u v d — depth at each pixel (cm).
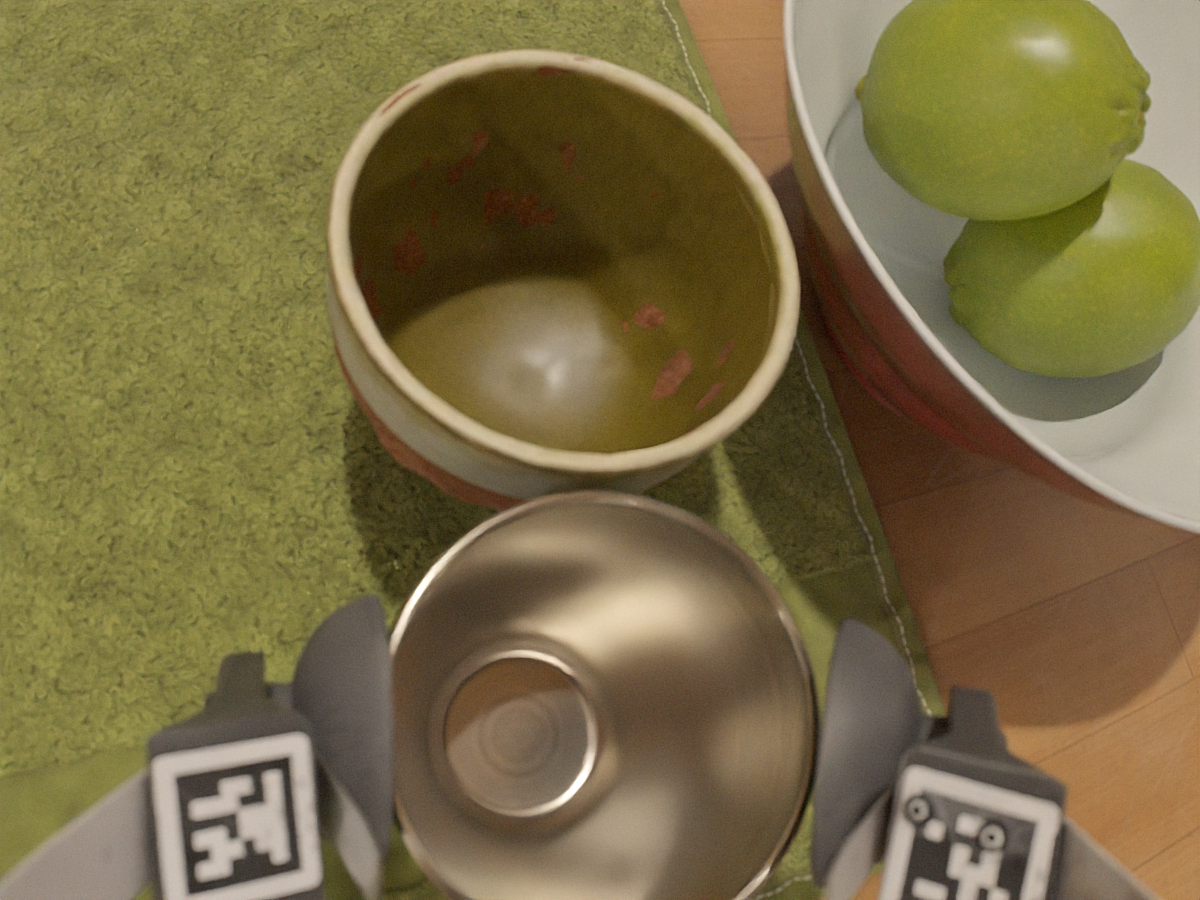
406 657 14.4
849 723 12.2
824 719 12.2
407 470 22.2
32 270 21.2
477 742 20.1
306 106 24.8
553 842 18.6
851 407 27.0
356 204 16.7
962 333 27.5
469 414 21.9
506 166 20.8
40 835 17.3
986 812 10.0
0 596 18.6
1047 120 19.7
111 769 18.2
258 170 23.8
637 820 17.9
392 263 20.7
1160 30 25.7
